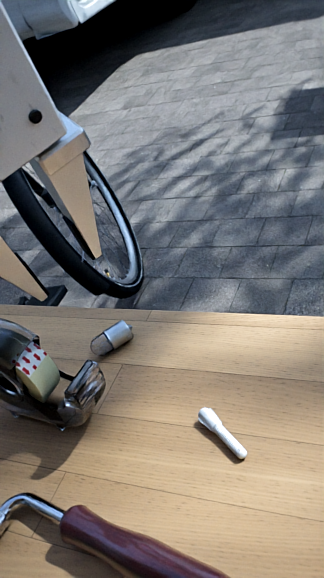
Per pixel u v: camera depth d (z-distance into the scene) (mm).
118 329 395
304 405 320
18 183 1395
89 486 321
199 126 2741
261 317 384
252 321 384
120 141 2888
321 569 249
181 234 2062
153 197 2337
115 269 2014
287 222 1923
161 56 3798
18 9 2883
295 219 1923
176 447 324
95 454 337
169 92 3221
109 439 343
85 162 2012
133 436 339
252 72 3082
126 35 4525
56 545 298
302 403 321
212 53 3532
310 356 346
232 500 289
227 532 277
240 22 3886
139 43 4217
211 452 314
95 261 2094
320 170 2114
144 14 4927
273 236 1886
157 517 294
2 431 374
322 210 1917
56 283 2058
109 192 2061
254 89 2893
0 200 2766
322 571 248
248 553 265
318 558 254
